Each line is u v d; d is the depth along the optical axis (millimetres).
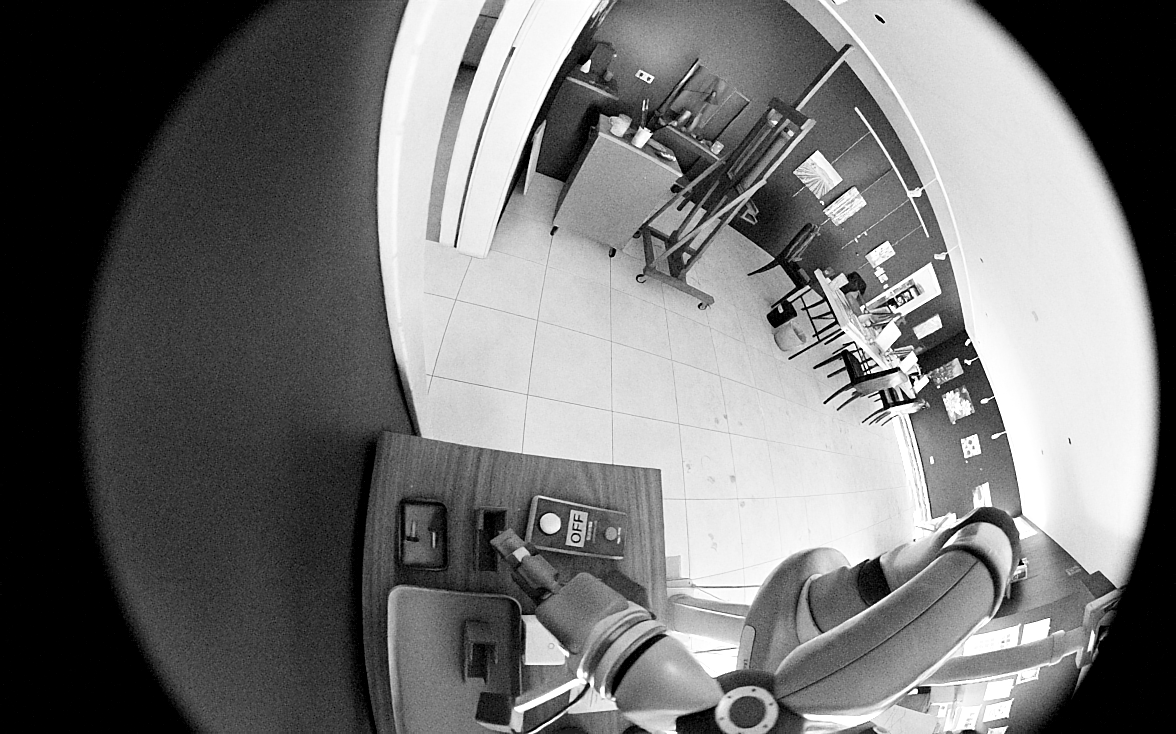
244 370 75
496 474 378
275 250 76
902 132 1713
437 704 218
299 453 138
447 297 1379
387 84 86
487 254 1571
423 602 270
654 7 1266
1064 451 956
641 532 446
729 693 106
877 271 4093
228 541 58
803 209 3319
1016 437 2969
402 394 452
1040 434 1652
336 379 188
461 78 2423
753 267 3483
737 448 1998
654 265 2006
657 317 2092
